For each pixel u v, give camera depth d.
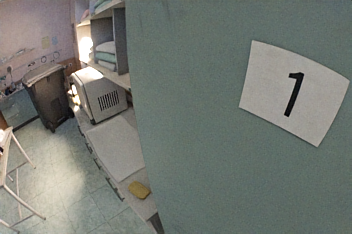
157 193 0.297
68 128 2.215
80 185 1.375
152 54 0.121
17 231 0.495
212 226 0.183
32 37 1.830
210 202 0.154
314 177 0.058
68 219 0.981
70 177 1.434
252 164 0.092
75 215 1.048
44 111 1.803
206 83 0.095
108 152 0.772
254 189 0.098
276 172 0.079
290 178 0.072
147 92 0.152
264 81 0.066
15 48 1.564
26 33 1.648
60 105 2.134
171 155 0.170
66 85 2.854
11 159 1.331
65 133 2.099
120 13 0.468
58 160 1.611
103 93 0.923
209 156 0.122
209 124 0.108
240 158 0.098
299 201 0.069
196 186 0.160
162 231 0.787
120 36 0.523
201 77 0.096
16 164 1.300
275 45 0.055
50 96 1.853
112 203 1.271
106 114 1.007
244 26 0.061
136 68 0.149
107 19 0.732
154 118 0.163
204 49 0.085
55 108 2.067
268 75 0.063
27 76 1.518
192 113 0.116
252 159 0.091
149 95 0.151
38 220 0.806
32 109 2.189
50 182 1.288
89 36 0.986
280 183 0.079
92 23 0.675
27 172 1.275
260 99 0.071
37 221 0.789
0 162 0.576
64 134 2.075
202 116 0.110
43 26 1.930
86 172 1.546
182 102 0.119
